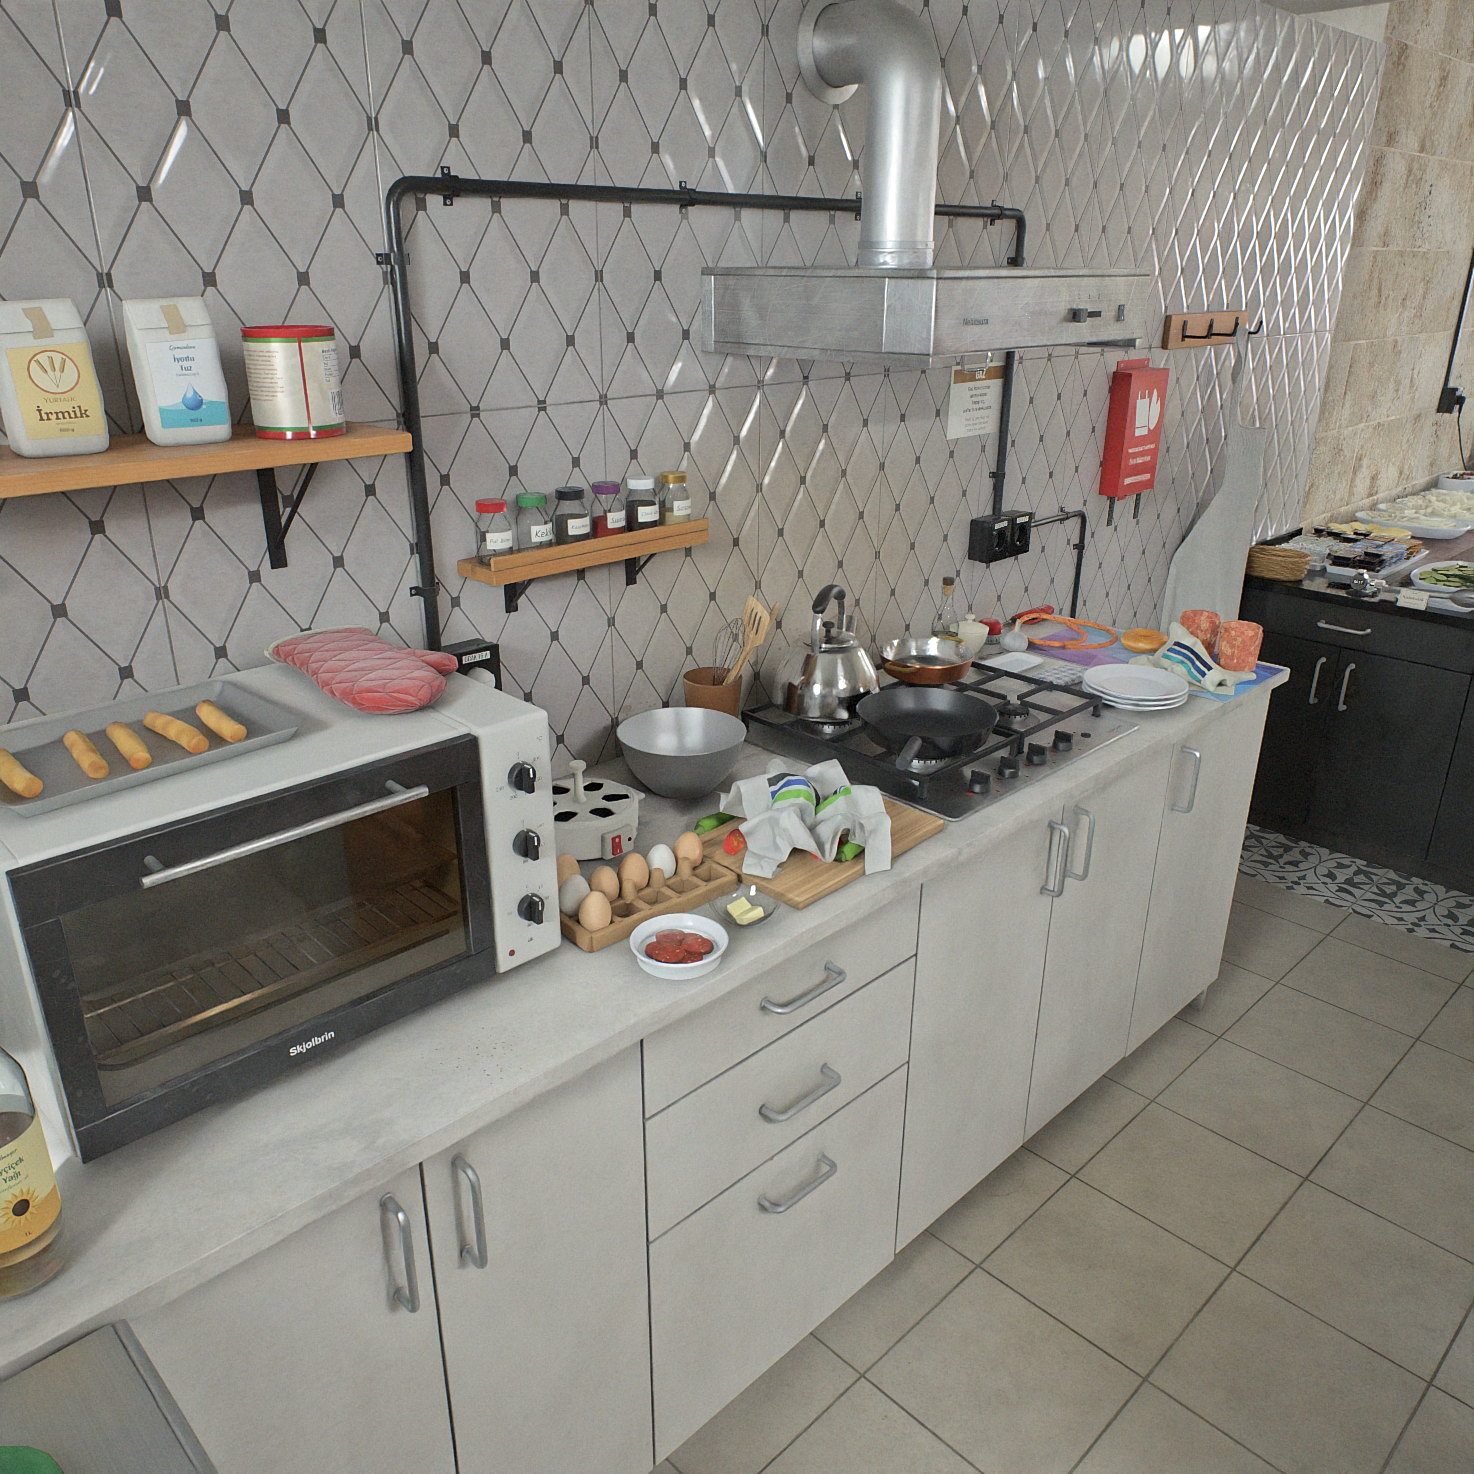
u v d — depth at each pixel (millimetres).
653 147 1783
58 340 1185
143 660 1465
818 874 1643
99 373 1344
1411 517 4147
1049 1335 2027
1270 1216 2282
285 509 1538
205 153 1359
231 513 1491
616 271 1797
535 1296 1409
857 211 2100
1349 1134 2497
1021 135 2390
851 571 2390
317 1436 1226
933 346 1635
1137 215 2773
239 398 1460
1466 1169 2401
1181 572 3421
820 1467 1805
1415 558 3735
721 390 2011
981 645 2619
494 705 1357
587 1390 1532
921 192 1905
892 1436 1853
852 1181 1872
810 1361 1978
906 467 2422
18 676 1371
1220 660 2522
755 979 1544
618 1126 1430
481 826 1320
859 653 2108
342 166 1470
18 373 1171
